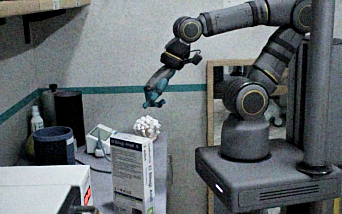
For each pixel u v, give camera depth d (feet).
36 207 2.319
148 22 5.716
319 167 3.612
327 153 3.932
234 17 3.693
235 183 3.482
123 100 5.975
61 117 5.329
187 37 3.605
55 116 5.618
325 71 3.430
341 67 3.757
